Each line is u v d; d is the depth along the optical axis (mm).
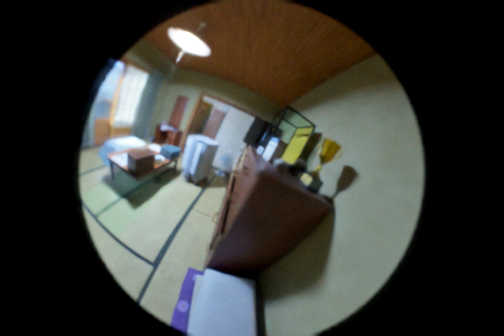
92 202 374
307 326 146
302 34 440
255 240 470
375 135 301
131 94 1137
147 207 918
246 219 414
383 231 171
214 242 504
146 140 2189
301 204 404
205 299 284
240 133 2779
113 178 768
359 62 370
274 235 463
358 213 300
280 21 382
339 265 257
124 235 490
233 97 2395
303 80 1117
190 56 1293
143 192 1033
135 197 887
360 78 388
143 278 345
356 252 227
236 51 1006
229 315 243
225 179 2751
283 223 436
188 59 1418
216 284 382
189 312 241
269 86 1766
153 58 1033
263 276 612
